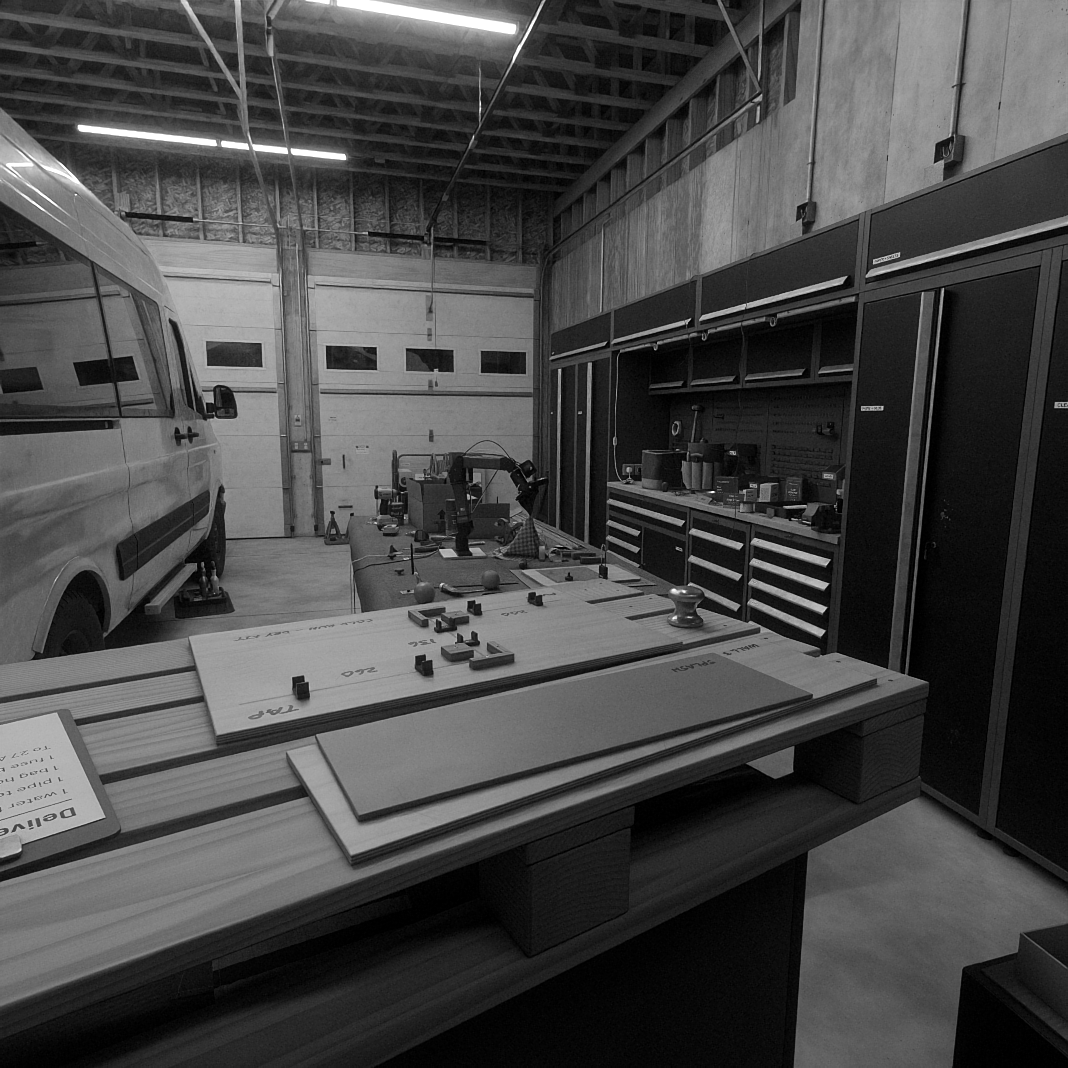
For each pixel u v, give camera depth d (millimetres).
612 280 6892
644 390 5561
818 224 3996
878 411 2811
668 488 4953
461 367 8673
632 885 720
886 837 2469
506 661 944
